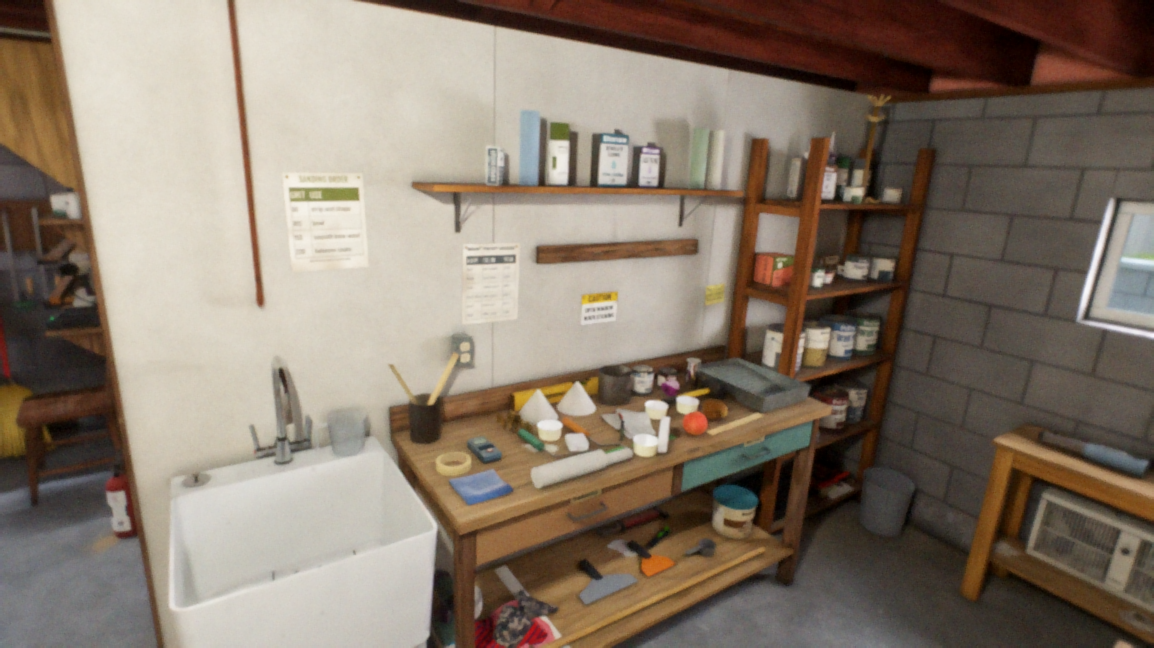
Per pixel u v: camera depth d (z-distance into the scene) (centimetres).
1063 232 239.4
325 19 156.6
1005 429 264.6
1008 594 257.3
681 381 253.6
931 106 275.8
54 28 127.8
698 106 235.6
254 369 168.0
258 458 174.5
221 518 160.7
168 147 144.7
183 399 159.9
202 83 145.4
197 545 158.6
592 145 203.4
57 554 255.3
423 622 150.5
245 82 150.2
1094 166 229.1
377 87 167.8
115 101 137.2
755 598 247.9
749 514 253.8
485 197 194.3
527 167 185.2
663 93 224.4
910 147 285.6
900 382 302.2
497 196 196.6
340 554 180.7
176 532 143.9
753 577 260.7
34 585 236.9
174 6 138.9
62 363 357.8
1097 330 233.7
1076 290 237.9
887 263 281.6
